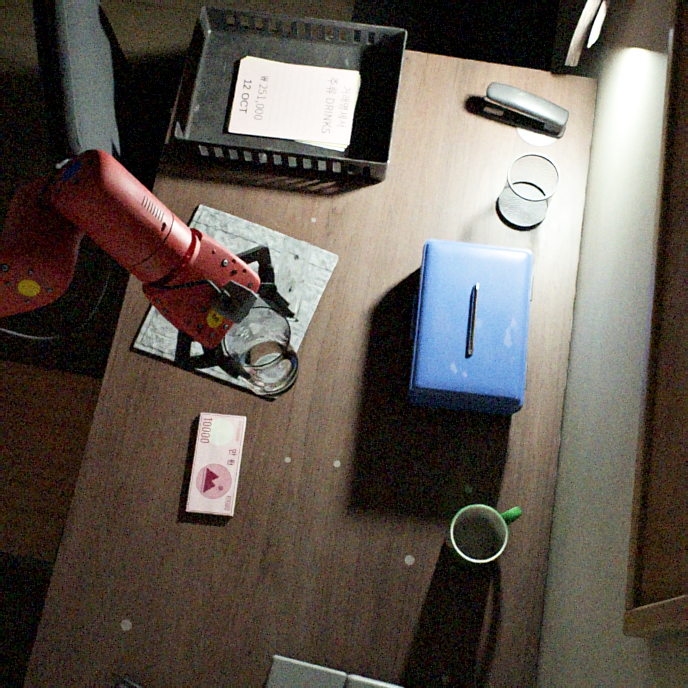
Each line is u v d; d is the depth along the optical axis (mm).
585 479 1270
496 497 1459
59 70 1490
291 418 1494
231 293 1039
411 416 1497
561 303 1558
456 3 2604
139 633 1392
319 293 1555
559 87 1684
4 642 2084
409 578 1421
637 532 905
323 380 1513
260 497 1455
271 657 1384
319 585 1416
